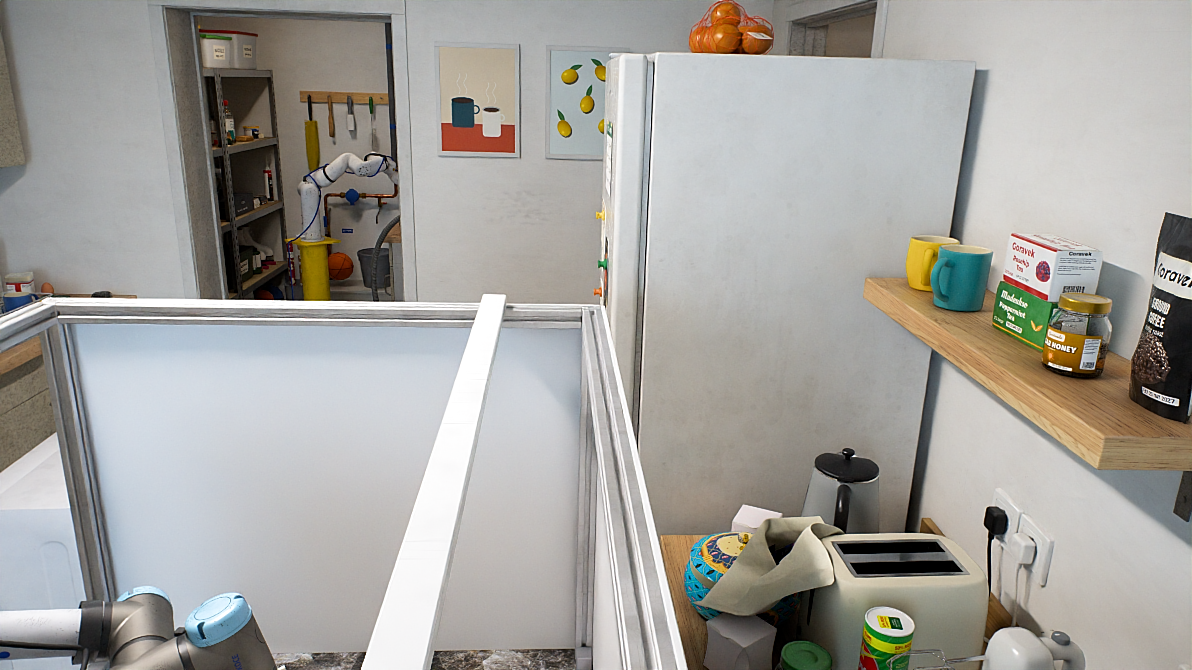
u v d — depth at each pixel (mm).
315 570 1409
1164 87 1086
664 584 583
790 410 1706
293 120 5592
